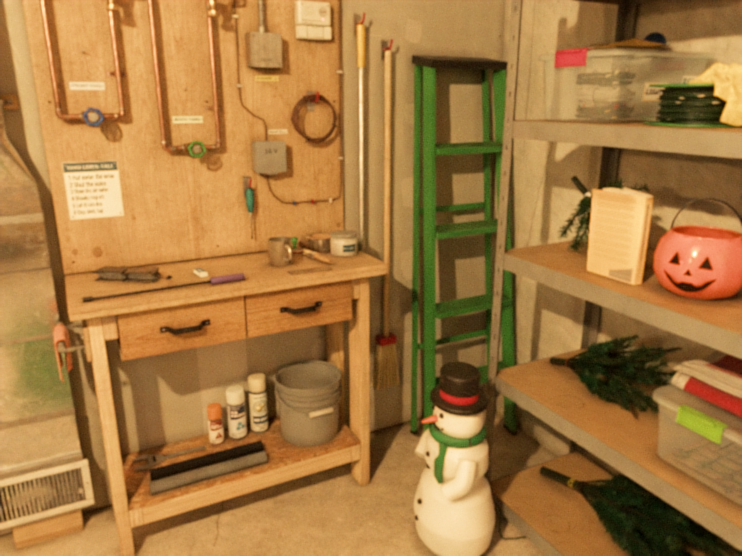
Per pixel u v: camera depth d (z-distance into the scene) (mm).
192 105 1903
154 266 1960
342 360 2335
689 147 1263
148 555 1918
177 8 1812
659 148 1326
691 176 1768
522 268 1785
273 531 2024
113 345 1999
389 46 2184
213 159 1977
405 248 2445
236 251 2095
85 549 1943
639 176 1927
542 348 2445
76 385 1977
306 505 2153
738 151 1174
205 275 1850
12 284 1735
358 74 2120
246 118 1993
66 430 1914
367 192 2296
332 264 1986
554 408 1768
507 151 1771
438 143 2264
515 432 2601
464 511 1812
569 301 2275
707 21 1664
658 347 1786
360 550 1940
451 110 2377
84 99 1760
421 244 2476
